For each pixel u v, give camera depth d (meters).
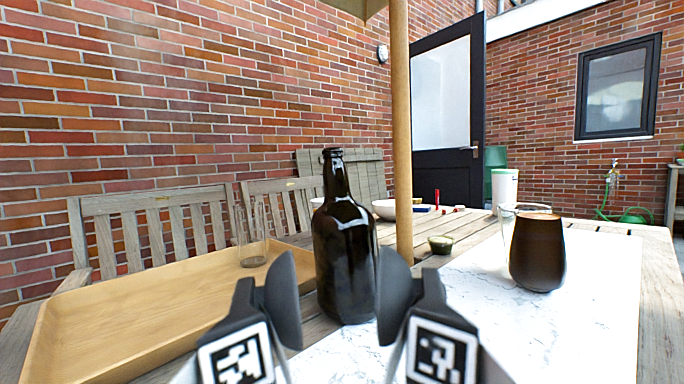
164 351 0.306
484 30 2.150
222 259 0.629
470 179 2.381
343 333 0.354
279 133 1.935
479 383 0.072
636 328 0.331
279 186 1.421
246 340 0.076
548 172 3.572
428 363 0.076
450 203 2.559
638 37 2.854
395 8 0.524
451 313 0.075
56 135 1.204
